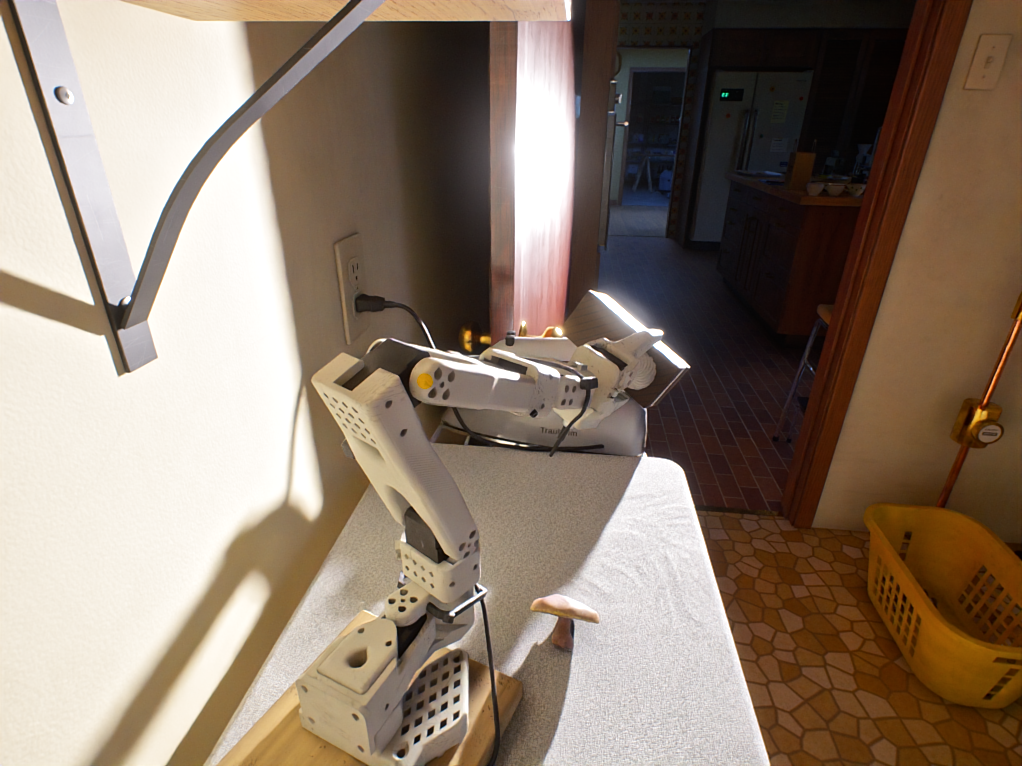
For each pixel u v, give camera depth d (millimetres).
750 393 2878
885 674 1404
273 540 490
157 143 329
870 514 1590
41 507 269
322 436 577
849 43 5334
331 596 478
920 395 1675
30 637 267
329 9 307
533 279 938
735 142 5635
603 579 501
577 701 395
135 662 335
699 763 357
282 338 485
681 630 451
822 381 1729
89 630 301
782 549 1815
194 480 380
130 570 327
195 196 286
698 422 2587
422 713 350
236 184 407
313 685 309
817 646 1477
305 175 509
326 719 317
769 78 5369
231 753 343
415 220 866
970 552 1566
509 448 704
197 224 367
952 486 1700
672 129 12862
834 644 1483
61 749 288
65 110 266
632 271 5257
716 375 3081
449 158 1068
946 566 1621
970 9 1262
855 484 1828
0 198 241
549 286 1159
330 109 552
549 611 414
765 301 3654
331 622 454
